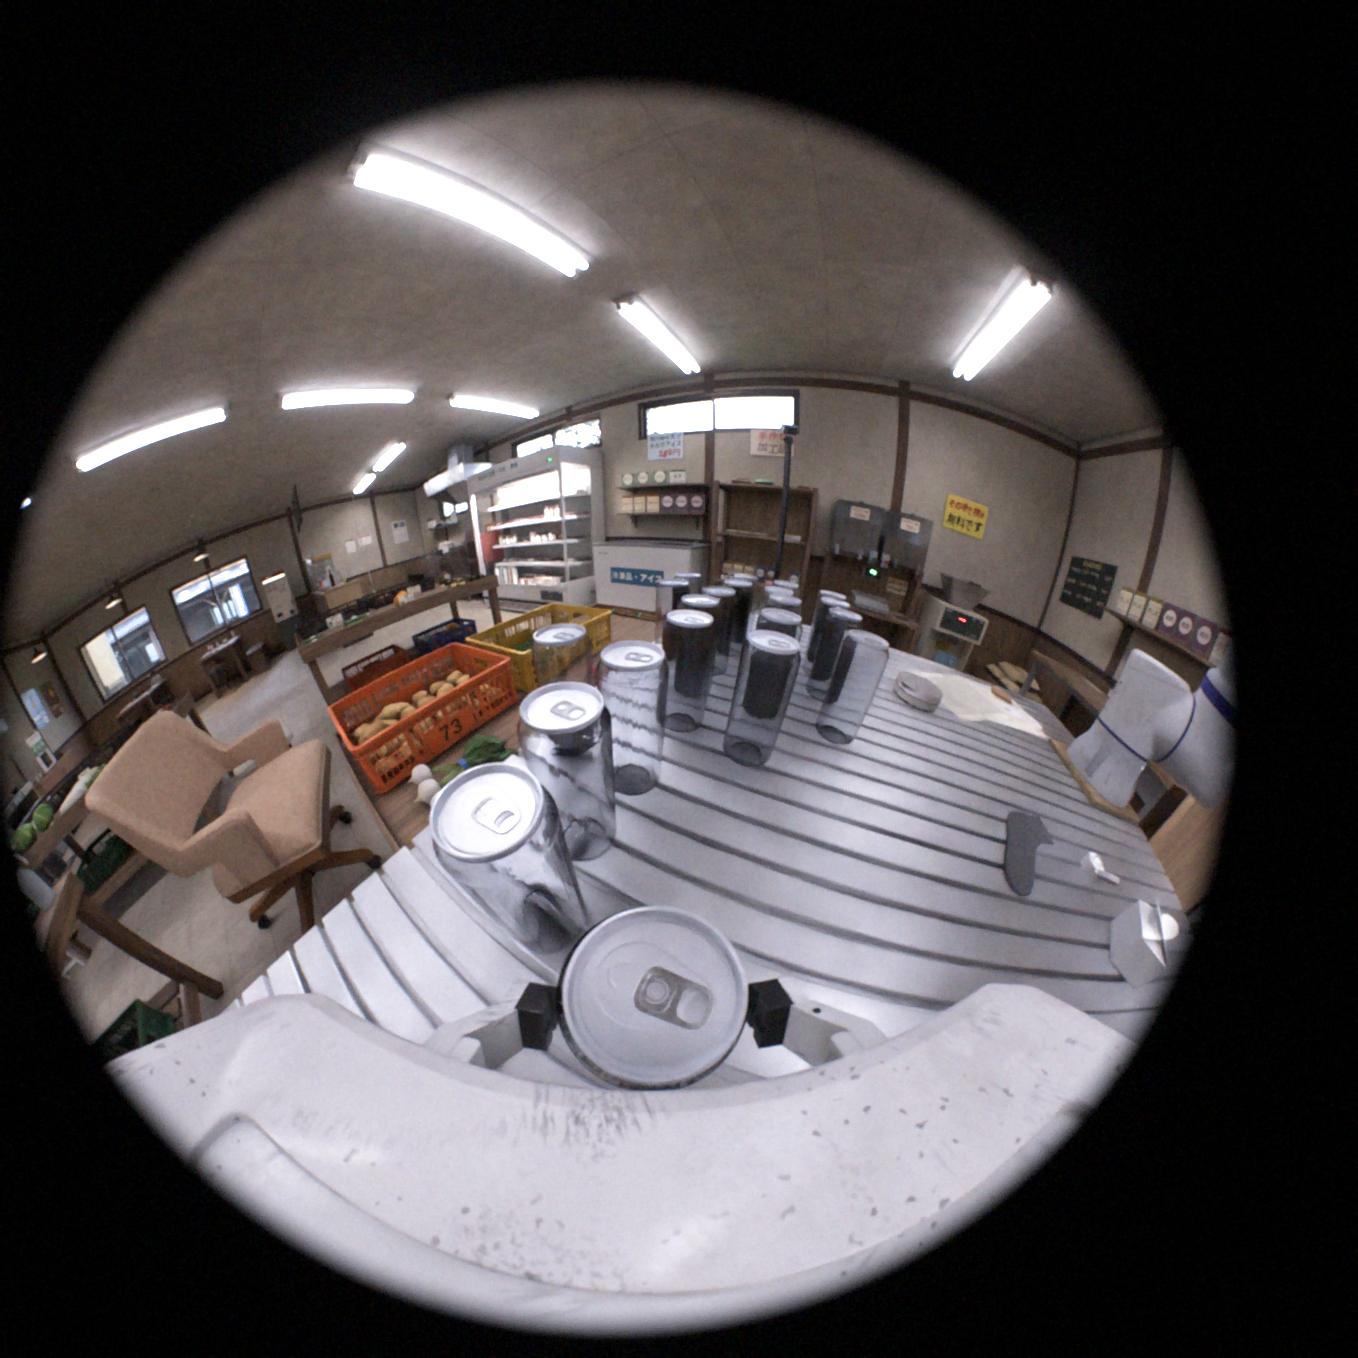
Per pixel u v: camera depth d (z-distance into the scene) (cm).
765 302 78.7
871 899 19.9
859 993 13.7
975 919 13.5
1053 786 20.4
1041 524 79.7
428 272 45.4
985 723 37.3
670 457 256.7
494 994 15.9
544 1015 6.4
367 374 110.4
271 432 109.6
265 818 55.6
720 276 65.5
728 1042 5.1
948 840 21.4
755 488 215.4
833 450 173.5
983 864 17.4
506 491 378.3
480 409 241.3
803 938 18.1
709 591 46.8
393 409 179.5
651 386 220.0
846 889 21.1
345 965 14.9
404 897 21.6
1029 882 12.6
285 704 218.4
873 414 135.1
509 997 6.8
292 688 250.0
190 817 41.4
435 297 64.7
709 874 24.3
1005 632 141.1
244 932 54.0
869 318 59.4
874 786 30.1
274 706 216.3
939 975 11.4
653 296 89.5
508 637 126.5
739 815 29.9
